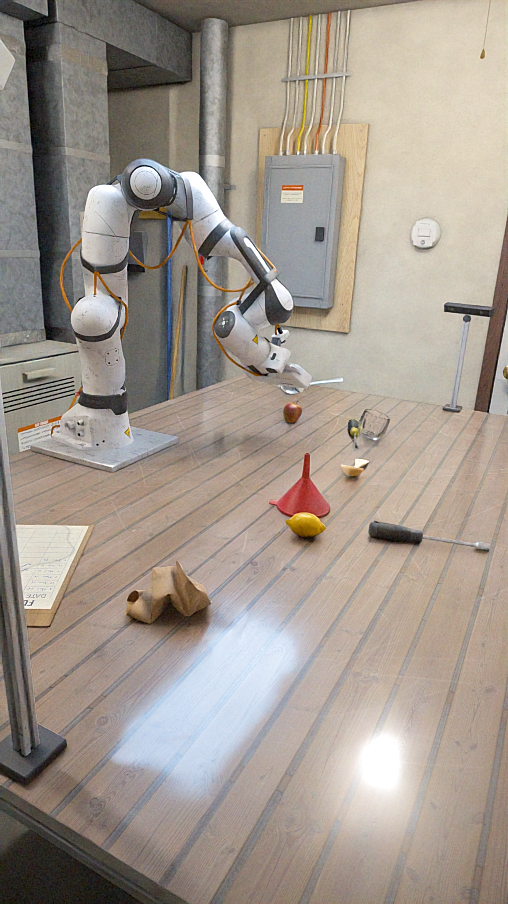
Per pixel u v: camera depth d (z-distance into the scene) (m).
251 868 0.523
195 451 1.564
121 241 1.367
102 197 1.322
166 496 1.282
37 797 0.580
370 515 1.236
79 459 1.435
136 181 1.268
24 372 2.222
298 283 2.789
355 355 2.874
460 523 1.218
